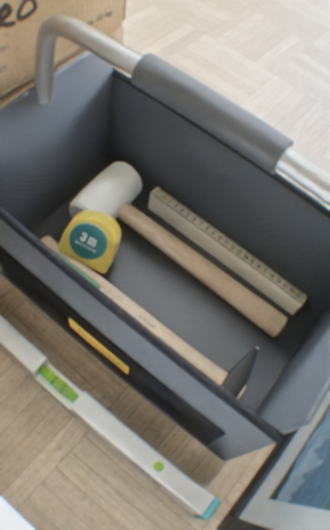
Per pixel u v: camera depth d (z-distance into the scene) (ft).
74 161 1.850
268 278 1.834
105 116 1.826
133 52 1.050
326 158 2.366
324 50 2.864
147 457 1.427
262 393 1.717
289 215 1.590
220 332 1.816
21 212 1.752
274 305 1.899
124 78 1.647
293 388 1.331
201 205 1.885
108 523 1.456
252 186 1.614
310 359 1.396
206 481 1.561
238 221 1.800
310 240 1.604
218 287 1.818
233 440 1.341
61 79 1.438
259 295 1.913
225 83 2.547
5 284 1.823
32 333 1.743
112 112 1.836
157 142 1.788
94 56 1.501
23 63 1.373
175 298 1.862
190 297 1.872
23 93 1.345
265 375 1.752
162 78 1.008
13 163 1.514
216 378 1.662
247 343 1.807
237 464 1.600
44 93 1.377
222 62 2.640
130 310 1.739
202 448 1.616
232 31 2.817
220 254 1.929
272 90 2.573
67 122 1.629
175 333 1.792
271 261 1.834
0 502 1.002
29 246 1.326
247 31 2.840
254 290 1.921
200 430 1.468
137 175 1.934
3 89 1.382
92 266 1.808
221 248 1.894
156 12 2.823
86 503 1.480
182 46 2.670
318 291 1.763
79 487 1.503
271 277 1.838
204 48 2.686
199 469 1.579
